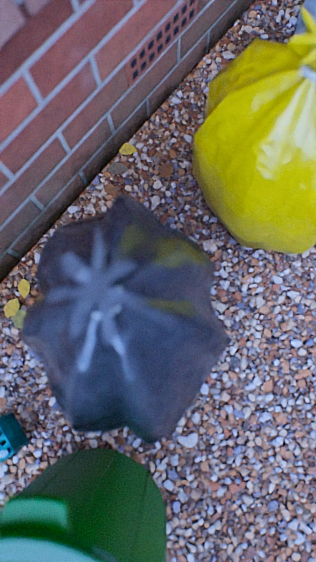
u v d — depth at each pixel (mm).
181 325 444
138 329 422
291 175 562
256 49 556
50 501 398
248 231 691
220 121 582
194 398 551
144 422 471
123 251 442
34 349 532
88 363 426
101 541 420
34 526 388
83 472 598
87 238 477
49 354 490
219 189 681
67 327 441
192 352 484
